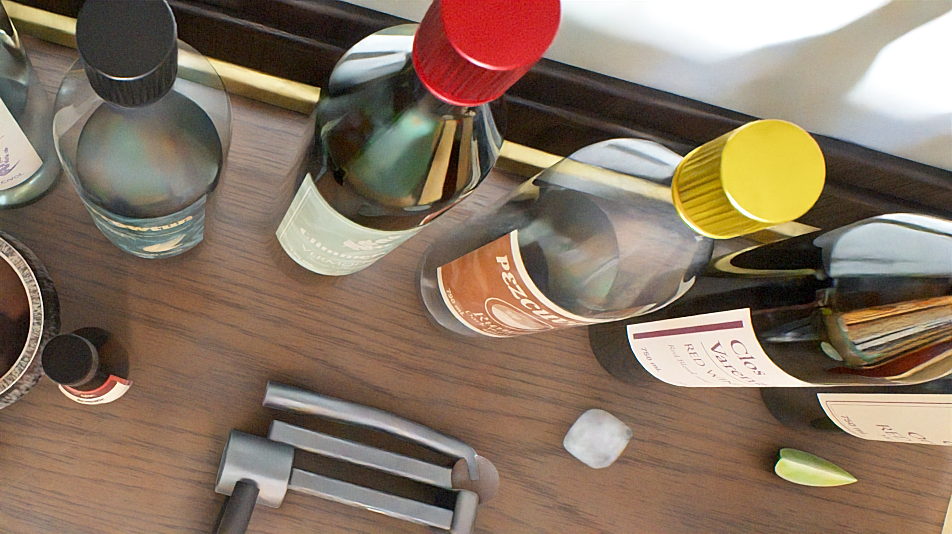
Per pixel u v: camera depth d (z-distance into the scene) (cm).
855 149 47.8
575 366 50.5
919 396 39.0
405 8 47.5
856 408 43.0
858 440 50.2
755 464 50.2
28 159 43.4
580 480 50.2
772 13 38.7
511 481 50.2
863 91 42.7
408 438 48.1
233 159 51.1
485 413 50.4
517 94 51.4
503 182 50.9
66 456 50.4
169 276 50.8
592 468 50.2
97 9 25.4
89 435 50.5
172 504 50.3
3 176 43.4
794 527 50.0
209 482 50.3
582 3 42.1
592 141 54.0
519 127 55.1
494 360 50.5
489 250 37.5
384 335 50.6
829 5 37.0
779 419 50.3
